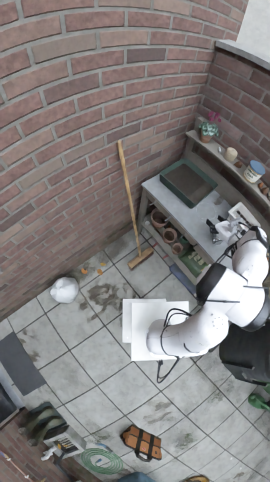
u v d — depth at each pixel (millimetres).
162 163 1281
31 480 416
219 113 847
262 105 604
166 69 574
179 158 1387
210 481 733
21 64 289
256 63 463
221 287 365
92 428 1158
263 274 366
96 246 1742
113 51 403
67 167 748
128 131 800
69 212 1029
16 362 1386
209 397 1309
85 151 741
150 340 561
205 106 887
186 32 420
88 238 1483
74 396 1305
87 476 789
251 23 407
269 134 678
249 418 1137
